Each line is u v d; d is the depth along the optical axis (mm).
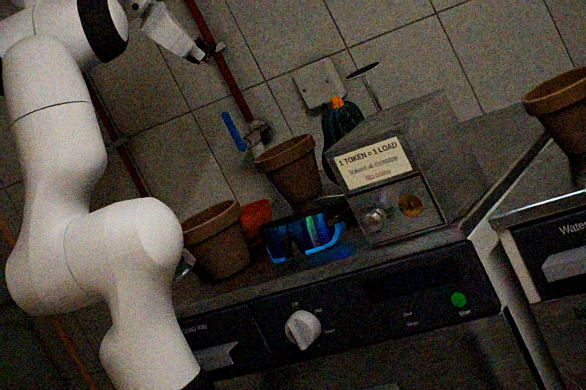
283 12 2527
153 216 1619
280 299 1951
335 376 1967
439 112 1841
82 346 3173
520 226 1721
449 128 1851
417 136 1777
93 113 1709
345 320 1909
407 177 1946
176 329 1695
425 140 1791
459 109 2434
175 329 1692
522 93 2360
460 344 1836
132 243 1605
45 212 1667
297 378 2004
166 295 1668
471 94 2410
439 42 2398
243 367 2041
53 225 1669
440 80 2428
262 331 1999
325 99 2527
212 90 2681
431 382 1887
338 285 1890
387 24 2433
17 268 1685
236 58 2622
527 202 1709
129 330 1649
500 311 1786
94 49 1770
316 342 1952
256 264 2078
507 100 2380
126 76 2771
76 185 1683
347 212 2123
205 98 2697
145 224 1609
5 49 1763
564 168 1776
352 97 2532
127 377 1671
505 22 2320
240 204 2766
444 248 1781
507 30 2324
